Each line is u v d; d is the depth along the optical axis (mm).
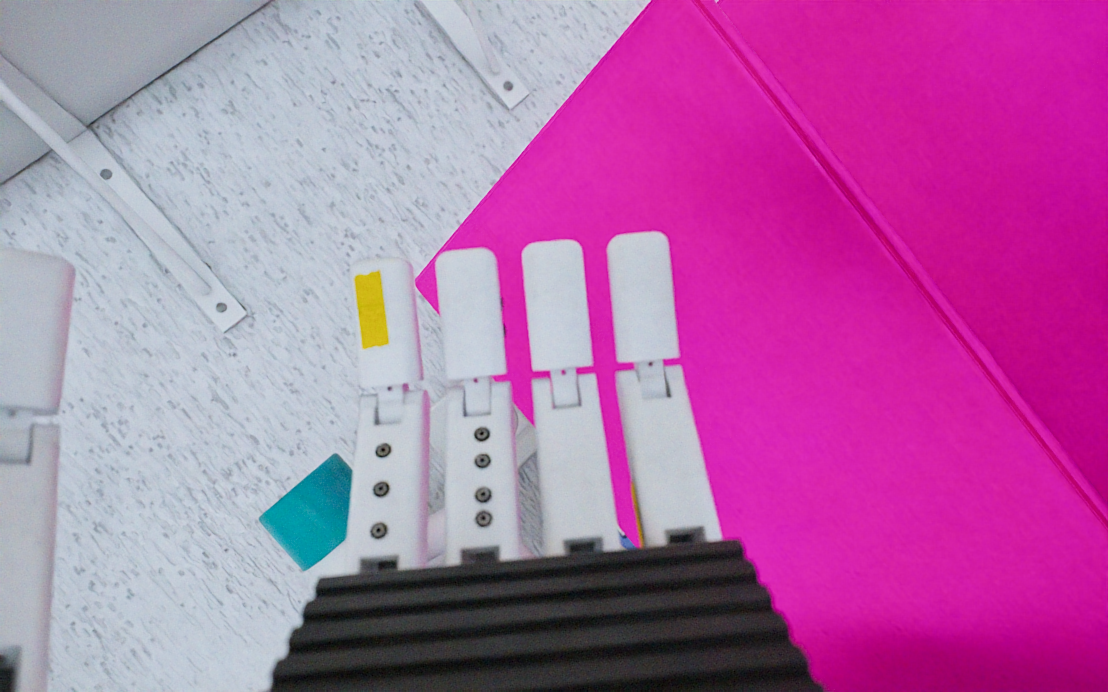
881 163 318
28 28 397
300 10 545
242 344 519
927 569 279
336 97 545
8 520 108
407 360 159
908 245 327
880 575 297
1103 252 302
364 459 150
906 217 323
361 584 116
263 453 516
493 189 309
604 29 592
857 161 321
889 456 259
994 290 321
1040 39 283
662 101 234
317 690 92
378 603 110
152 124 518
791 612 348
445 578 116
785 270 242
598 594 109
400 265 159
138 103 517
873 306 230
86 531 490
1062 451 222
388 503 144
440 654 97
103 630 487
